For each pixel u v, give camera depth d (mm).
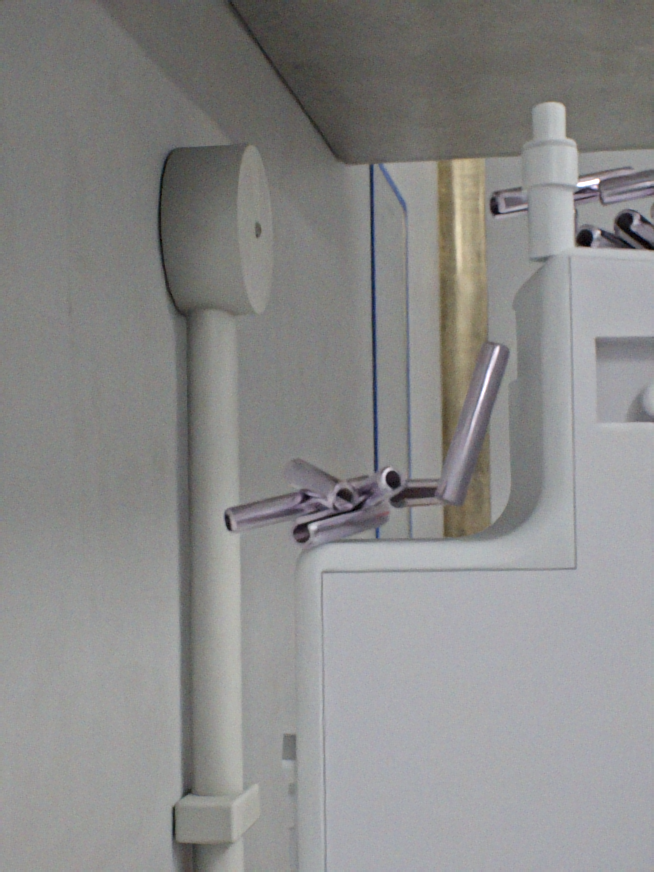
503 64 759
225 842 544
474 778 251
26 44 418
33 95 422
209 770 558
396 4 666
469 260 1712
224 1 658
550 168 256
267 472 729
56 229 439
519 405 283
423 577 252
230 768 560
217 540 561
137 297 519
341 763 251
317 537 252
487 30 704
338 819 250
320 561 252
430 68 764
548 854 251
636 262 254
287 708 767
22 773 404
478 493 1704
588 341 254
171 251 547
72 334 451
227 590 562
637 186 270
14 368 404
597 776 251
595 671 252
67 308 447
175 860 552
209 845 557
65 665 439
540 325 257
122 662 494
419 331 1451
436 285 1639
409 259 1376
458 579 252
